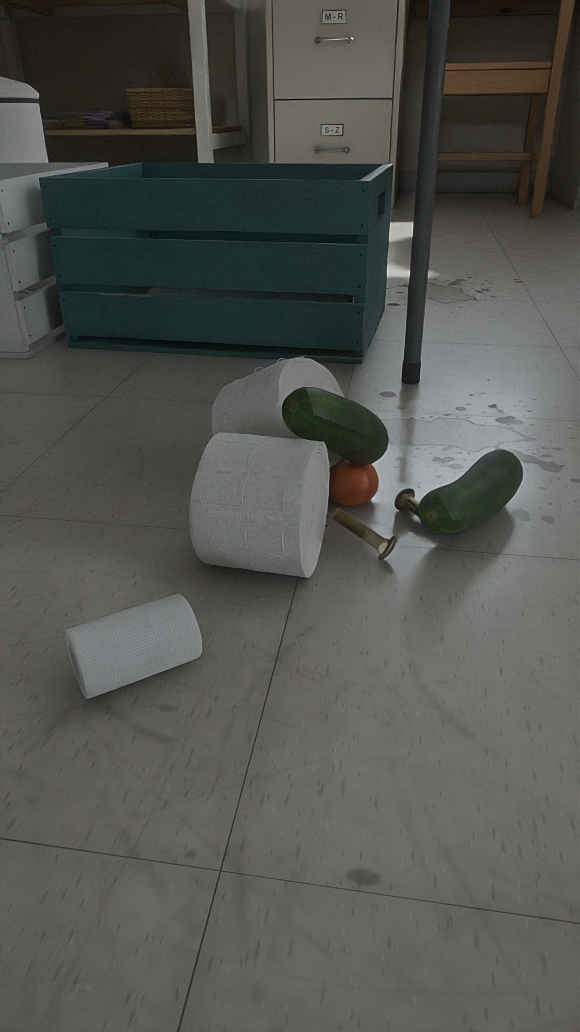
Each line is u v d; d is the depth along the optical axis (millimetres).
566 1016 281
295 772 386
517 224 2246
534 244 1907
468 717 420
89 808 367
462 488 566
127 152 3273
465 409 854
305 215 922
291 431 538
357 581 542
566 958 300
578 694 436
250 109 3107
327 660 464
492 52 2868
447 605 515
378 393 905
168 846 347
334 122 2517
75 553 580
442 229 2163
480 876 332
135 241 986
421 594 527
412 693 437
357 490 628
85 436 791
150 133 2529
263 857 342
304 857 342
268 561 514
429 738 406
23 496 668
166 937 309
